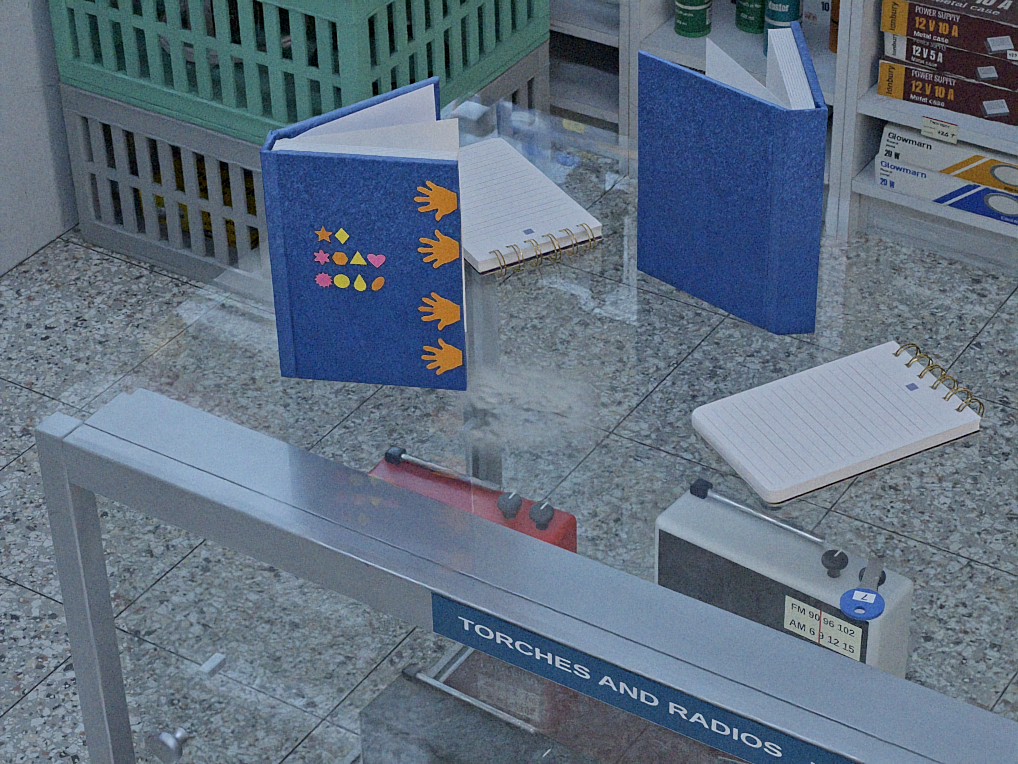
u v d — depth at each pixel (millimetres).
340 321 1416
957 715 1208
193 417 1440
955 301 3216
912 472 2915
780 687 1228
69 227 3419
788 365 3104
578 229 1552
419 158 1348
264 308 3240
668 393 3059
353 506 1357
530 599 1288
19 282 3306
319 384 3093
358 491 1368
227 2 3006
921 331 3160
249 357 3146
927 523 2834
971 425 1375
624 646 1256
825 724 1205
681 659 1247
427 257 1381
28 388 3100
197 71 3091
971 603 2716
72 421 1430
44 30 3249
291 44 2975
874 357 1428
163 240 3307
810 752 1199
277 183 1369
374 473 1641
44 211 3362
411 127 1388
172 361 3143
